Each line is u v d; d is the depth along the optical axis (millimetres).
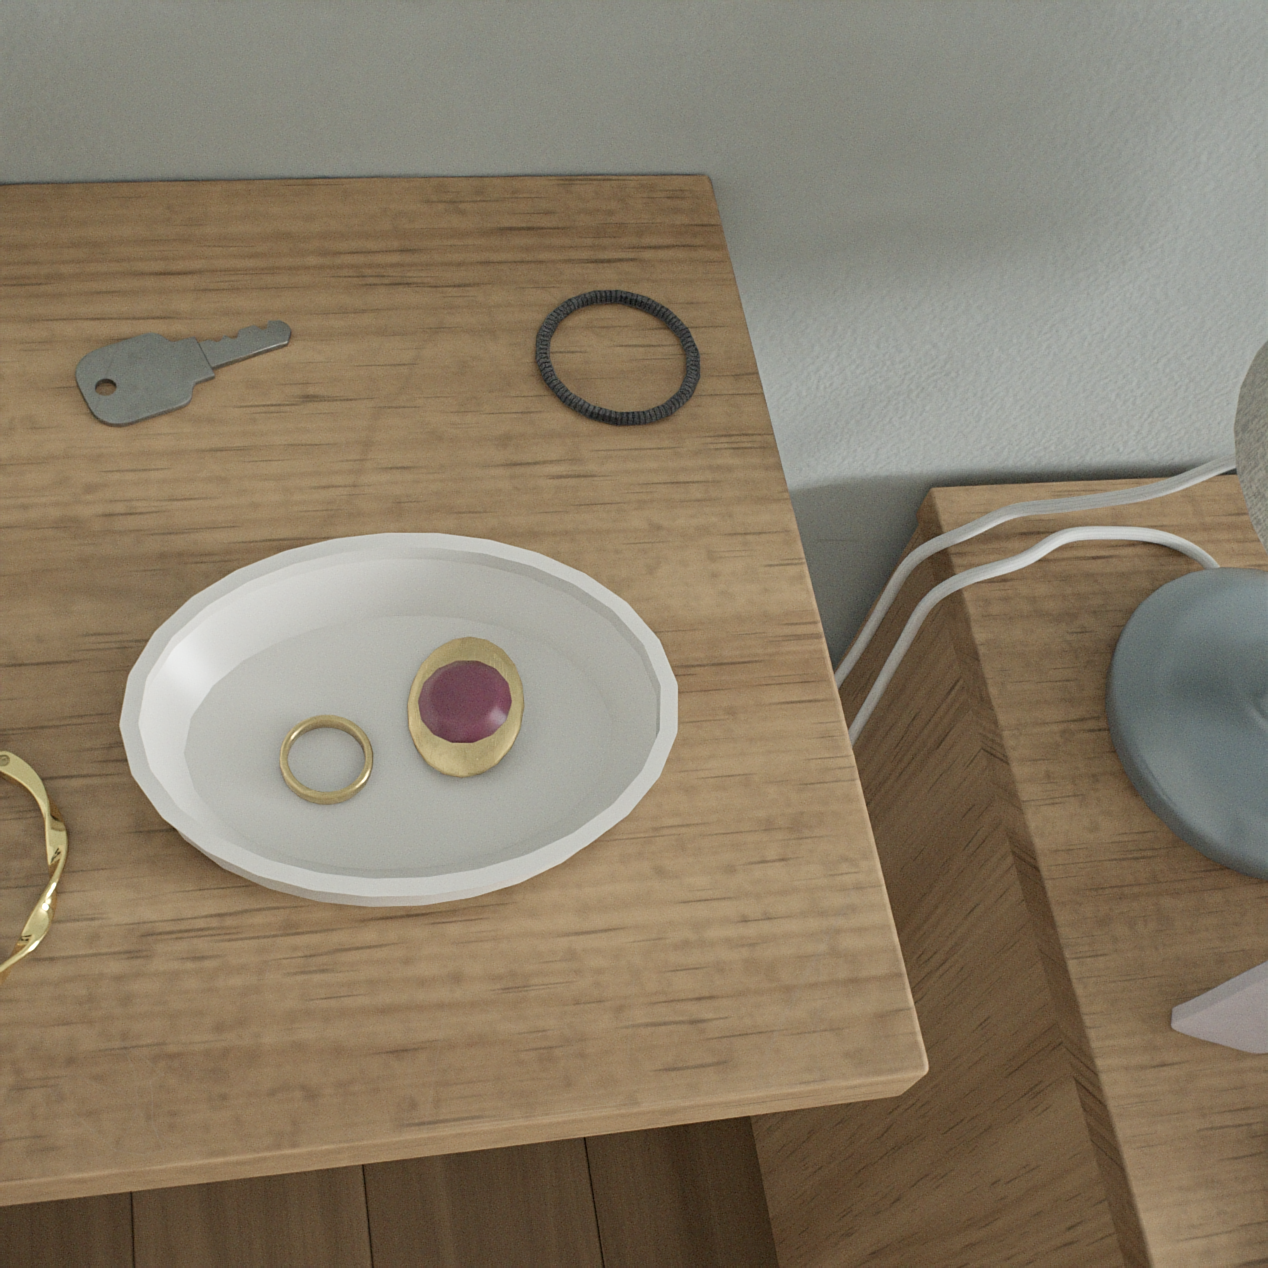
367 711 400
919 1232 735
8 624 401
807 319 580
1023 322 601
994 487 671
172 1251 1011
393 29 442
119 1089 354
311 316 459
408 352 458
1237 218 567
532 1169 1068
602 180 499
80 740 390
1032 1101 619
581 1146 1080
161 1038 361
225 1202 1029
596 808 389
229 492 428
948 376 623
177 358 443
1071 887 592
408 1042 369
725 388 469
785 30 464
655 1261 1052
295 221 474
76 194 466
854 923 399
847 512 698
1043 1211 615
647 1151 1084
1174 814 601
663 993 383
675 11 452
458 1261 1034
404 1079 365
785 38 466
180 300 454
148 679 378
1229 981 542
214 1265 1011
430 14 440
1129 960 582
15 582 407
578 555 435
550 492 443
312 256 469
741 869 401
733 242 539
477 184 491
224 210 472
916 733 706
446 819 390
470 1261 1035
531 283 476
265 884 374
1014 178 532
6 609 403
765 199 524
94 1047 358
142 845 381
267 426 439
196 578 415
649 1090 372
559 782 399
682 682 422
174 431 434
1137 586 659
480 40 450
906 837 723
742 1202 1078
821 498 685
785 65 475
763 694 424
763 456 460
